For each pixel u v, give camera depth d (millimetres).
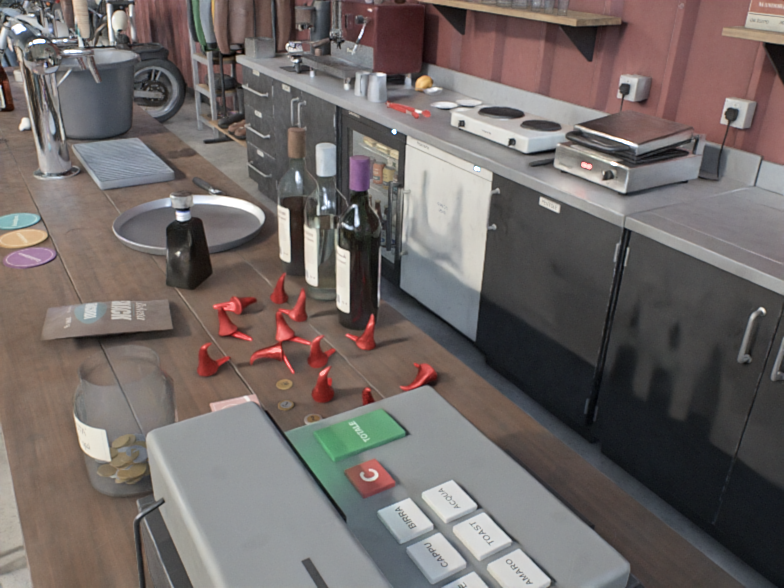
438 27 3758
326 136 3696
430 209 3032
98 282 1365
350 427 763
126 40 6951
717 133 2513
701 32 2484
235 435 668
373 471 701
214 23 4864
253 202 1791
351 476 694
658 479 2213
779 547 1894
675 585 762
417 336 1219
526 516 661
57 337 1121
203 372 1086
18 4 11079
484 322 2841
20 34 1766
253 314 1270
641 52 2712
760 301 1789
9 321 1221
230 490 602
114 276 1390
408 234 3230
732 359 1895
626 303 2172
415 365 1130
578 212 2270
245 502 590
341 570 530
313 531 564
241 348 1166
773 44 2081
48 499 847
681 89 2598
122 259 1462
